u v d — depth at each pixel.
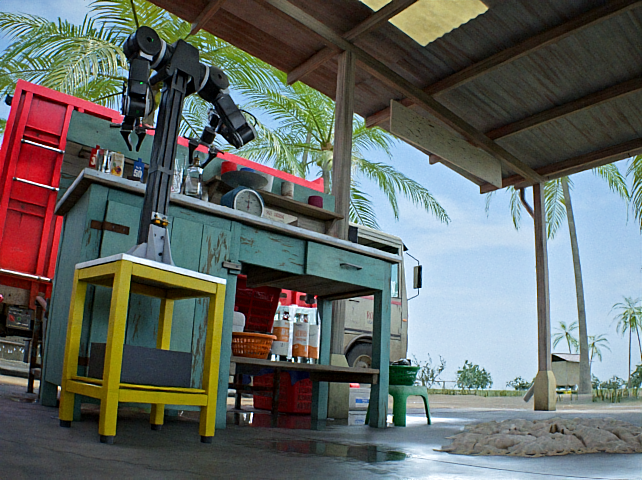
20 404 1.810
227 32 3.827
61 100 4.268
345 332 6.227
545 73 3.804
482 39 3.572
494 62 3.660
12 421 1.309
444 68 3.943
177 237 1.919
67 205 2.034
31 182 3.987
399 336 6.796
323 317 2.932
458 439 1.870
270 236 2.228
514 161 4.851
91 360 1.454
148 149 2.492
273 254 2.223
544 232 4.985
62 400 1.414
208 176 2.687
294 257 2.291
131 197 1.848
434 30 3.565
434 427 2.561
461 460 1.370
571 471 1.125
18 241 3.914
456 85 3.953
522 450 1.501
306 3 3.466
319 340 2.912
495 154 4.679
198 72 1.754
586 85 3.862
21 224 3.949
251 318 2.902
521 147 4.912
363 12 3.492
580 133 4.534
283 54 4.023
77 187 1.820
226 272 2.028
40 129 4.127
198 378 1.878
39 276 3.945
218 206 2.042
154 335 1.799
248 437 1.710
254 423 2.283
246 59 8.846
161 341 1.704
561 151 4.886
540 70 3.791
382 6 3.422
